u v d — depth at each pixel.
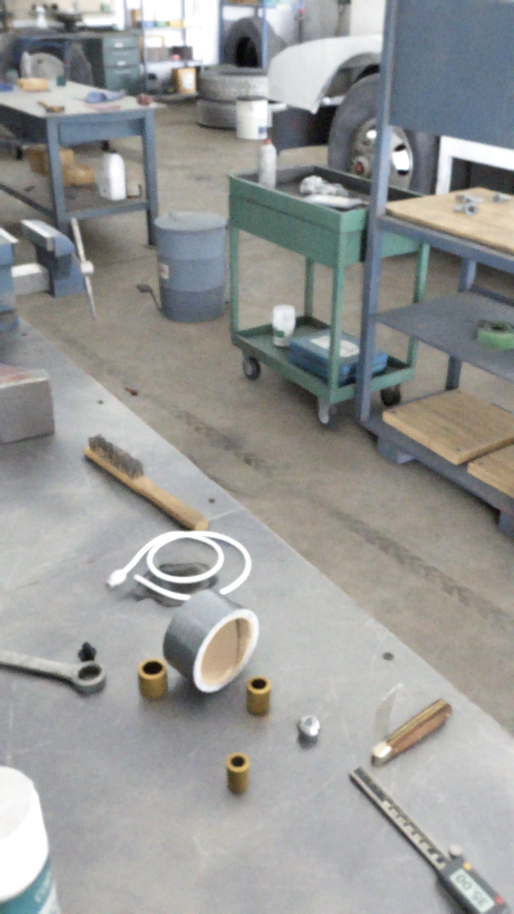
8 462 1.294
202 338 4.118
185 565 1.073
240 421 3.360
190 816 0.754
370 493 2.901
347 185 3.378
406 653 0.937
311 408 3.464
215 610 0.854
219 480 2.968
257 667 0.916
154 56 10.897
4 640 0.950
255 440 3.224
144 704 0.869
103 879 0.701
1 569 1.063
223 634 0.923
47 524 1.150
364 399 3.142
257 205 3.211
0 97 5.326
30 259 5.226
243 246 5.508
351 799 0.770
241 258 5.276
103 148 8.360
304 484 2.949
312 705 0.869
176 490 1.228
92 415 1.433
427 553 2.603
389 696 0.769
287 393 3.586
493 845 0.731
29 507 1.186
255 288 4.777
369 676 0.905
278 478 2.983
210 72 9.698
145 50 10.748
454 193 2.994
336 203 3.019
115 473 1.247
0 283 1.766
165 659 0.874
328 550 2.613
